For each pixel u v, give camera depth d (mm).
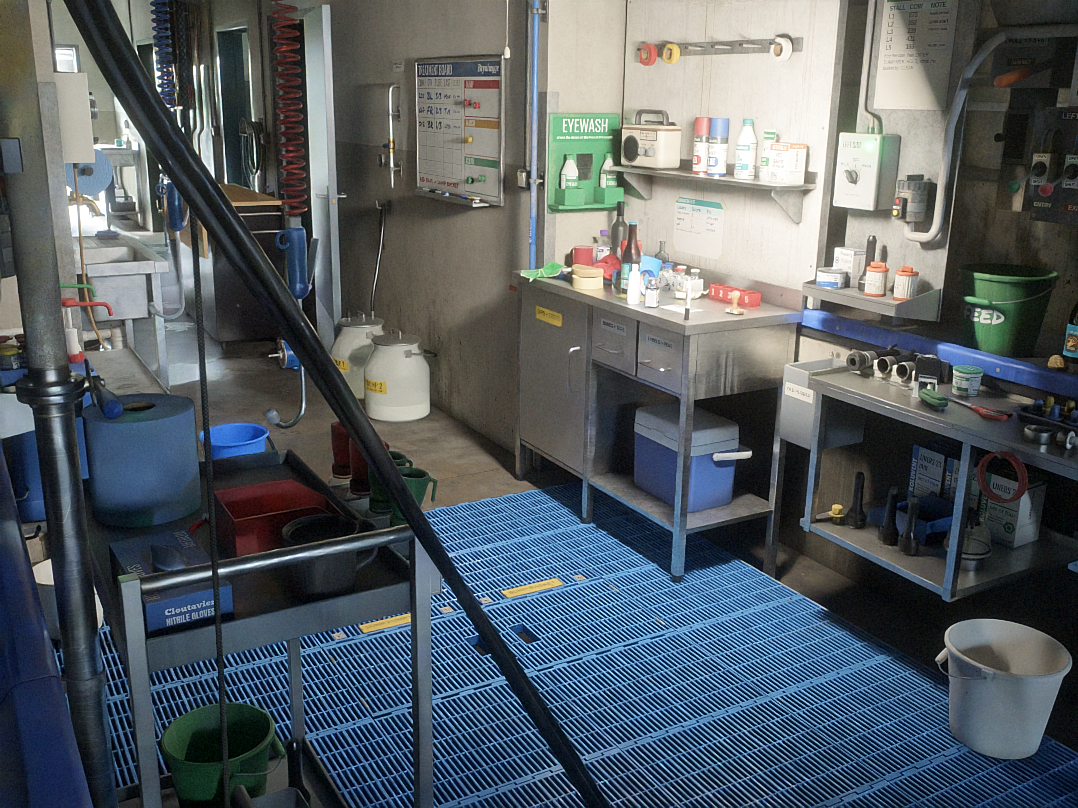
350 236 6360
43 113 3318
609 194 4330
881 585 3769
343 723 2758
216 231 703
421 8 5095
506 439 4881
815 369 3359
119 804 2197
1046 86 2908
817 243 3490
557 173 4284
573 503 4262
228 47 8537
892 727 2776
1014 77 2768
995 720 2614
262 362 6380
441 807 2435
